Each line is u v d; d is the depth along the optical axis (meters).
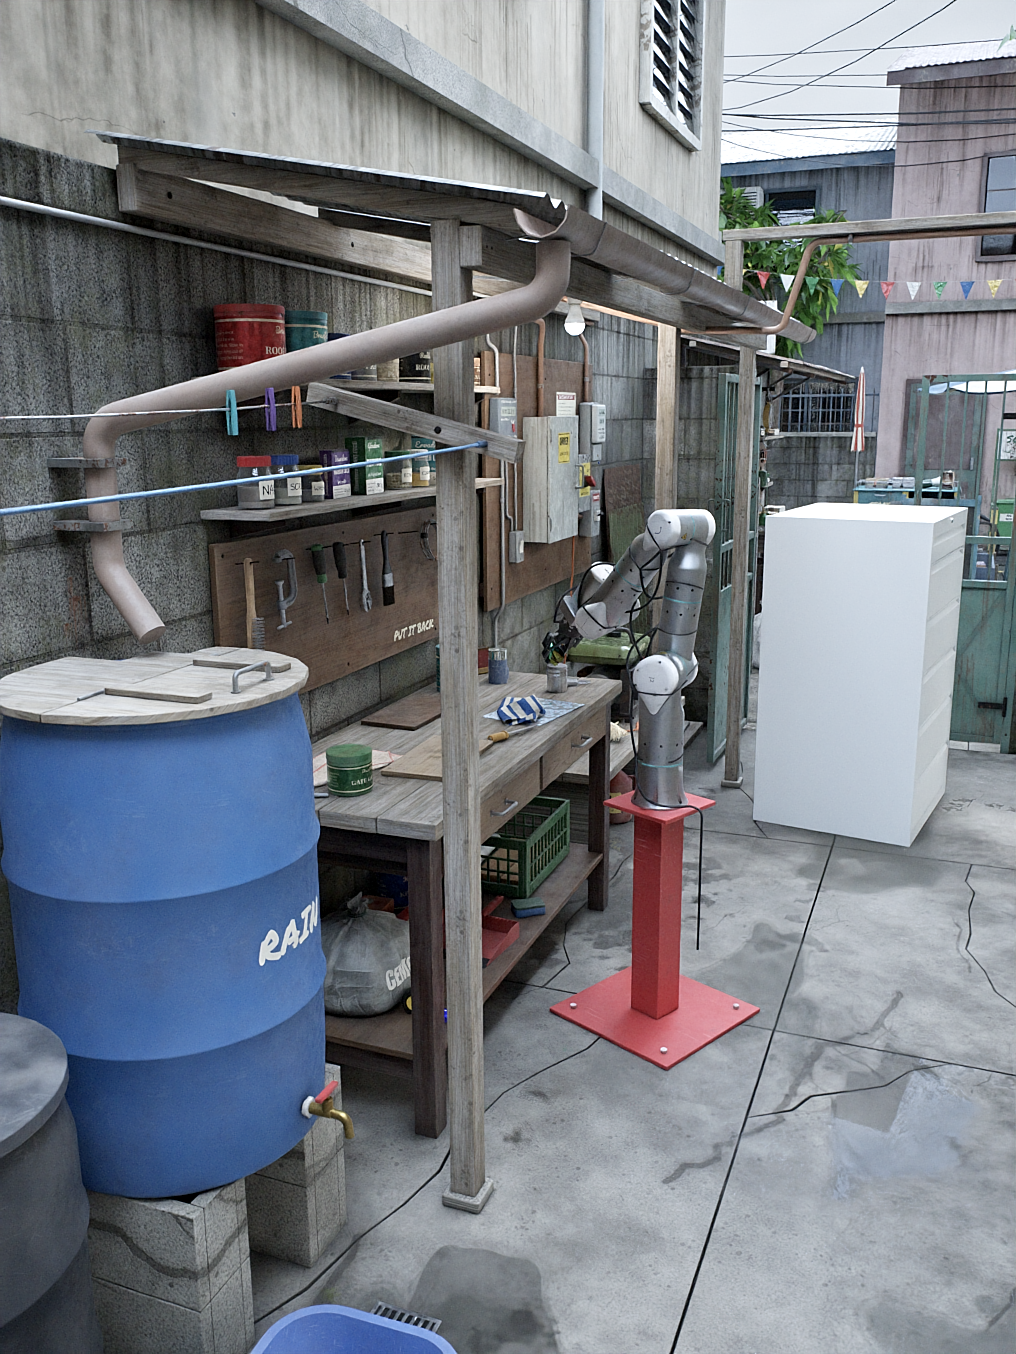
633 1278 2.305
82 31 2.381
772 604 4.664
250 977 1.956
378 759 2.987
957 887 4.182
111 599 2.201
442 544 2.201
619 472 5.727
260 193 3.006
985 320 13.697
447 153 4.022
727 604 5.614
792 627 4.640
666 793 3.114
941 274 13.769
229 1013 1.942
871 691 4.527
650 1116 2.835
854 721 4.585
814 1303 2.237
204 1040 1.925
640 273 2.424
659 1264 2.342
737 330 3.740
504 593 4.300
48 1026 1.945
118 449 2.360
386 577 3.364
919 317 13.956
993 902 4.052
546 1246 2.395
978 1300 2.241
